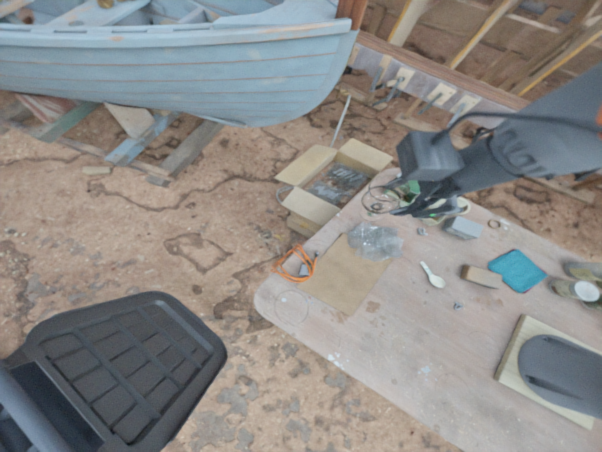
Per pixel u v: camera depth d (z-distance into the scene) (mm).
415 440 1110
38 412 436
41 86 957
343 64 755
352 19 618
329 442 1088
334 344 587
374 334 601
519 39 1368
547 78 2224
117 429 533
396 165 1721
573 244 1548
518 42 1382
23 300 1233
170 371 786
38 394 534
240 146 1692
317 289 631
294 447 1073
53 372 537
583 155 161
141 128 1351
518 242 727
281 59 721
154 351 807
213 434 1073
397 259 682
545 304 659
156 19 1187
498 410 555
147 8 1174
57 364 569
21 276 1276
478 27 1133
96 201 1469
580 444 540
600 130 136
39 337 584
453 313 633
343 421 1121
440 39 2326
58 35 602
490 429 540
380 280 655
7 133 1597
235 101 973
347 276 650
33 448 413
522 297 662
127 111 1220
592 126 136
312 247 680
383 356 583
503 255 702
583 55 1297
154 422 596
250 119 1210
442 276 671
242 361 1189
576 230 1600
